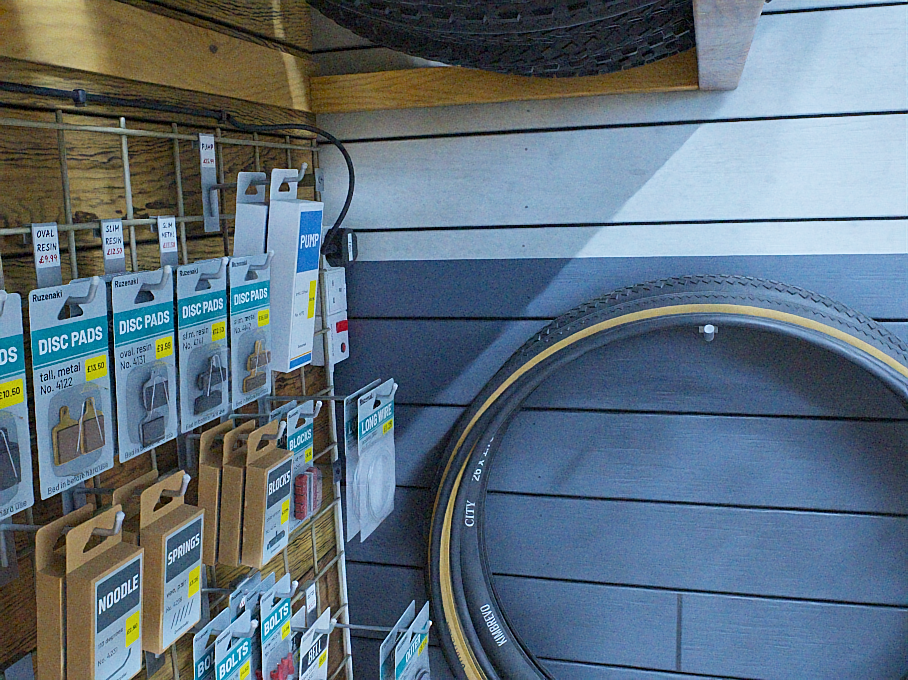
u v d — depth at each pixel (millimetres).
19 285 647
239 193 791
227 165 930
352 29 830
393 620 1236
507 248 1101
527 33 705
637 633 1136
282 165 1051
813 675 1080
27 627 655
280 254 786
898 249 974
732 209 1018
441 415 1163
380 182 1134
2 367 479
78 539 537
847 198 981
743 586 1087
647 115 1027
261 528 750
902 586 1032
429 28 695
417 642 1031
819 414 1027
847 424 1020
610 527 1123
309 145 1122
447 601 1091
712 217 1026
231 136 937
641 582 1124
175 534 612
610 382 1092
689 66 967
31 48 639
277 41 1041
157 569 603
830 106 969
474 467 997
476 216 1106
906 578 1030
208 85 873
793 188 995
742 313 928
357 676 1269
